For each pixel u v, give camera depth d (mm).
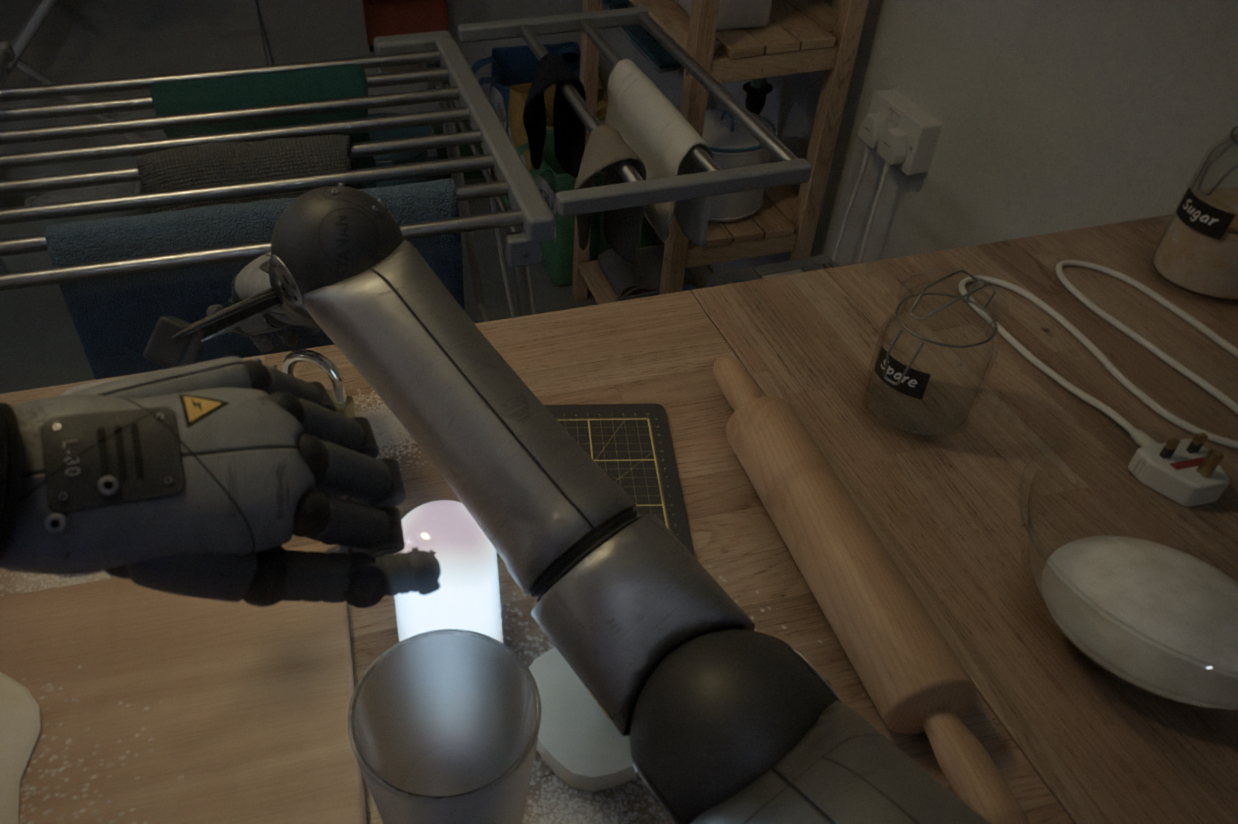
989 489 747
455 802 406
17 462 296
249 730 577
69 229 988
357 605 350
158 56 2783
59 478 306
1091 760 578
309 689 597
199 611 644
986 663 628
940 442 787
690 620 435
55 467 307
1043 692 612
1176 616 603
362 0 2748
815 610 660
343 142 1140
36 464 307
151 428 323
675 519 720
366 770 416
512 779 419
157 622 637
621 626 432
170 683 602
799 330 907
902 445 785
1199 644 594
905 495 742
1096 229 1038
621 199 1018
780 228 1846
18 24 2648
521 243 1031
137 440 319
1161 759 580
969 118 1454
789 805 343
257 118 1237
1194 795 565
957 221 1517
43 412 320
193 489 318
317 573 344
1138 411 815
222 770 558
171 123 1214
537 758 578
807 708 398
